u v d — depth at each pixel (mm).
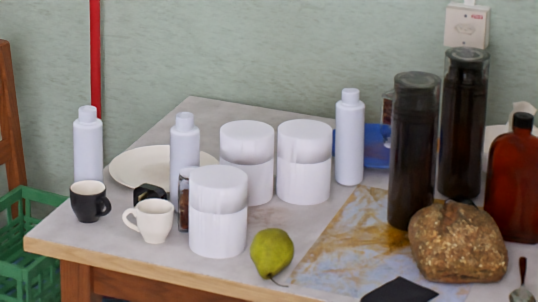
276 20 2907
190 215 2349
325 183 2519
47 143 3224
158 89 3066
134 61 3072
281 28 2907
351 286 2245
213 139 2789
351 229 2427
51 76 3171
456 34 2717
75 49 3126
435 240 2249
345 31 2851
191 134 2441
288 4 2887
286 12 2893
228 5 2943
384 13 2807
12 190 2980
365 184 2595
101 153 2499
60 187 3242
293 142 2487
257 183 2502
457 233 2247
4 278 2906
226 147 2499
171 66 3038
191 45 3004
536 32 2691
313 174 2499
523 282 2221
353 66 2864
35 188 2989
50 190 3256
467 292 2226
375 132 2789
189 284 2302
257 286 2252
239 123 2544
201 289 2295
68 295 2464
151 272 2326
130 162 2665
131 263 2338
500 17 2712
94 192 2483
